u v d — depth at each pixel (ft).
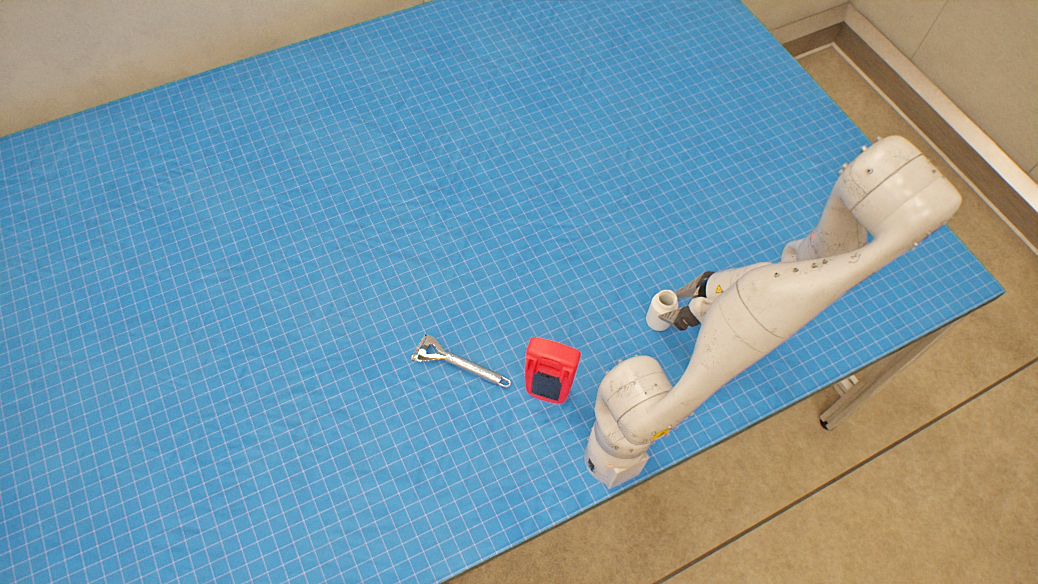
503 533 4.009
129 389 4.345
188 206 4.990
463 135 5.356
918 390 7.370
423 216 5.002
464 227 4.968
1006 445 7.111
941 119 8.695
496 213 5.031
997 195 8.410
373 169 5.184
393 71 5.646
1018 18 7.536
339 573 3.884
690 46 5.870
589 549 6.544
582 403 4.385
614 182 5.187
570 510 4.079
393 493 4.096
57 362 4.414
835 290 2.704
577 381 4.452
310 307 4.644
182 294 4.663
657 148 5.348
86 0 4.941
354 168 5.184
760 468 6.942
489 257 4.859
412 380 4.425
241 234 4.893
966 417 7.242
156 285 4.689
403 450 4.217
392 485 4.118
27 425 4.218
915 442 7.104
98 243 4.829
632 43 5.867
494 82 5.618
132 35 5.301
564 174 5.209
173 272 4.738
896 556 6.577
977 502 6.831
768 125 5.488
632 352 4.555
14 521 3.955
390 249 4.868
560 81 5.642
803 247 3.268
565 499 4.107
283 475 4.127
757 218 5.072
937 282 4.863
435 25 5.904
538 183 5.164
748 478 6.892
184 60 5.667
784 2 8.793
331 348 4.512
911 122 9.100
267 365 4.445
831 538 6.642
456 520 4.035
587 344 4.573
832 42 9.739
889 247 2.536
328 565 3.901
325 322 4.596
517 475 4.165
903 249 2.555
